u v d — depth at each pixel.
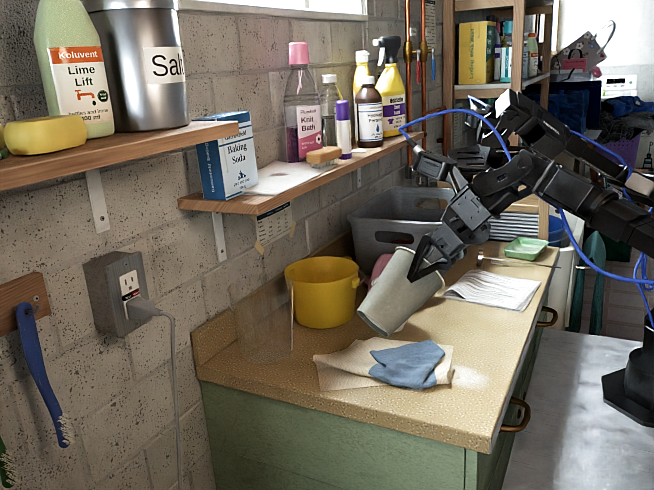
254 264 1.218
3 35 0.690
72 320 0.816
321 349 1.092
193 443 1.088
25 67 0.719
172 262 0.989
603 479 0.908
